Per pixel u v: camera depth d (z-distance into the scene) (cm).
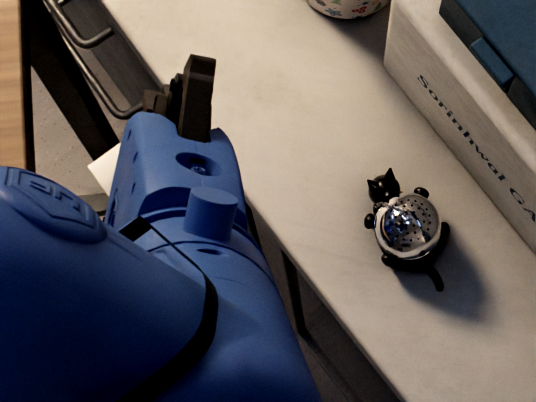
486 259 89.6
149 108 63.4
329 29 93.6
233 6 93.3
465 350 87.5
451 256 89.4
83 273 37.6
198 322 39.9
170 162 53.7
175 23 92.4
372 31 93.9
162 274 40.6
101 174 65.0
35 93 180.6
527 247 90.2
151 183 52.2
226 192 50.4
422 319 87.8
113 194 58.6
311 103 91.7
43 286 36.6
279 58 92.5
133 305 38.3
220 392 39.0
